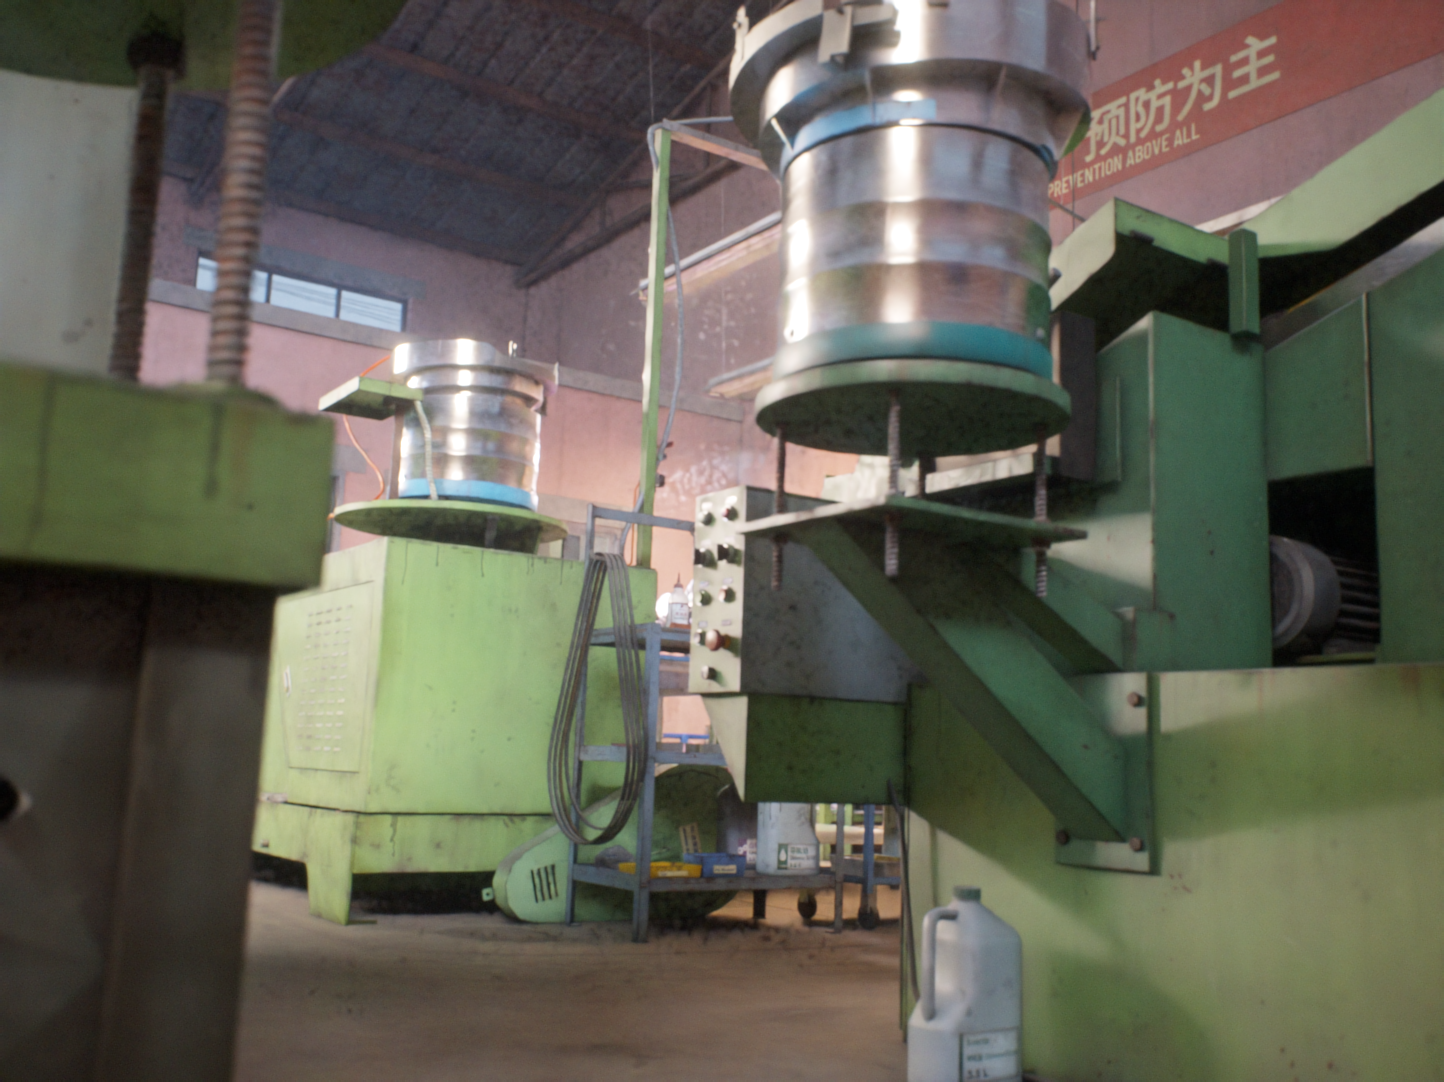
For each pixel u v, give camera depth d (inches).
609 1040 94.34
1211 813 79.23
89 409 33.24
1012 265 74.78
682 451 366.09
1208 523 91.19
